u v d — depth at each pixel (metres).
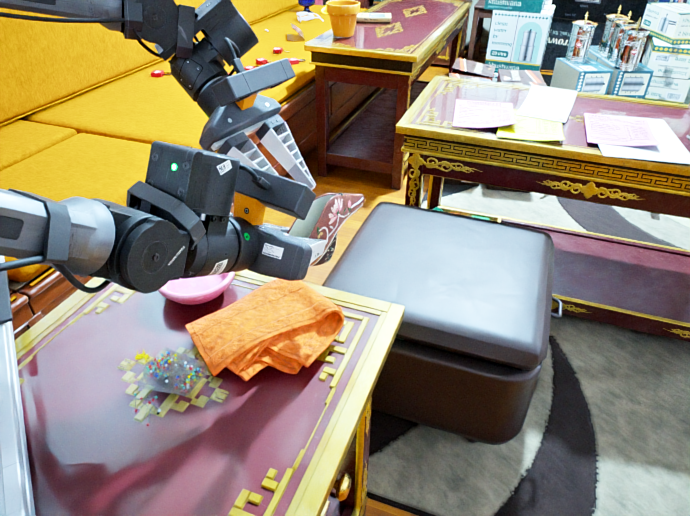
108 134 1.795
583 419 1.354
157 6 0.594
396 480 1.211
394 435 1.311
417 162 1.491
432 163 1.477
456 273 1.168
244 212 0.531
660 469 1.237
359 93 3.136
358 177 2.497
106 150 1.645
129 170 1.531
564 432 1.321
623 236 2.074
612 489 1.195
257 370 0.678
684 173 1.229
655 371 1.491
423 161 1.484
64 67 1.978
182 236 0.414
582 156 1.291
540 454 1.269
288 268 0.532
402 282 1.141
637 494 1.185
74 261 0.347
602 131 1.374
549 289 1.168
